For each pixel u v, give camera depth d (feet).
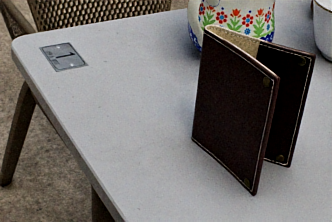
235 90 1.521
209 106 1.633
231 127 1.577
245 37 1.547
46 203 4.964
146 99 1.911
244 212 1.511
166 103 1.901
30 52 2.105
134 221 1.452
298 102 1.562
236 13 1.981
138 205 1.501
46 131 5.798
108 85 1.963
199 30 1.970
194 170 1.635
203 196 1.549
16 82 6.493
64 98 1.878
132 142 1.717
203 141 1.701
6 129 5.769
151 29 2.331
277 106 1.592
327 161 1.716
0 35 7.373
